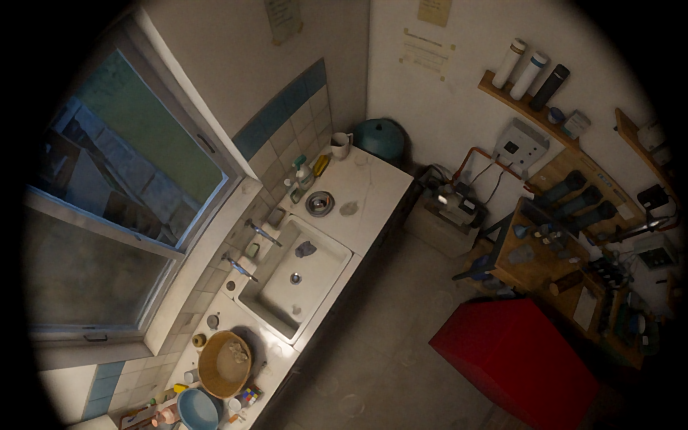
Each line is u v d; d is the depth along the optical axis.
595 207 1.017
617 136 0.635
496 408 1.802
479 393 1.851
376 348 1.989
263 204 1.227
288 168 1.242
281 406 1.867
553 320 1.644
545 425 0.850
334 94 1.174
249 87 0.686
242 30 0.498
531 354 0.955
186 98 0.589
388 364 1.955
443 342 1.591
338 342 2.008
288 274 1.515
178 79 0.501
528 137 0.961
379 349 1.987
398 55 1.073
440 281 2.116
